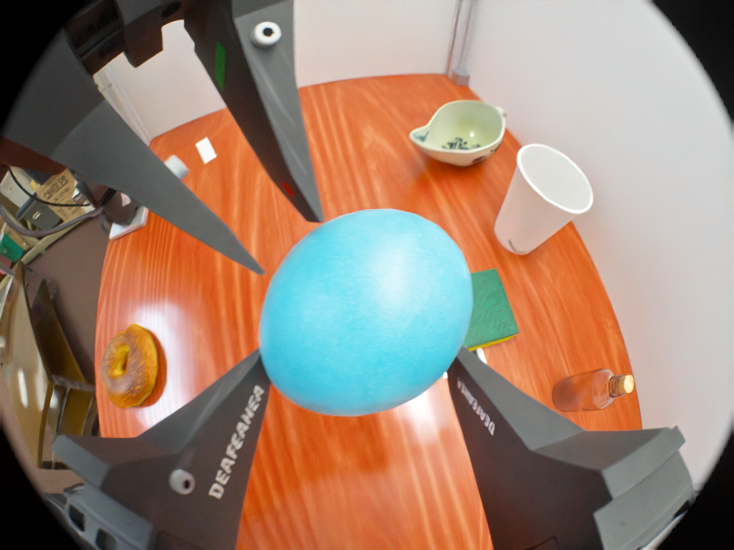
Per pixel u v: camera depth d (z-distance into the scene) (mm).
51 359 779
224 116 433
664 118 125
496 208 335
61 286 1137
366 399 65
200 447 54
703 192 107
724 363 85
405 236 64
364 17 349
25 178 716
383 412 242
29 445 324
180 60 313
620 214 238
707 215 108
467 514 194
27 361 504
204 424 57
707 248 116
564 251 310
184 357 259
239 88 55
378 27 373
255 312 281
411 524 193
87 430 791
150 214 341
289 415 240
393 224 67
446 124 360
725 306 92
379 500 205
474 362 80
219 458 60
